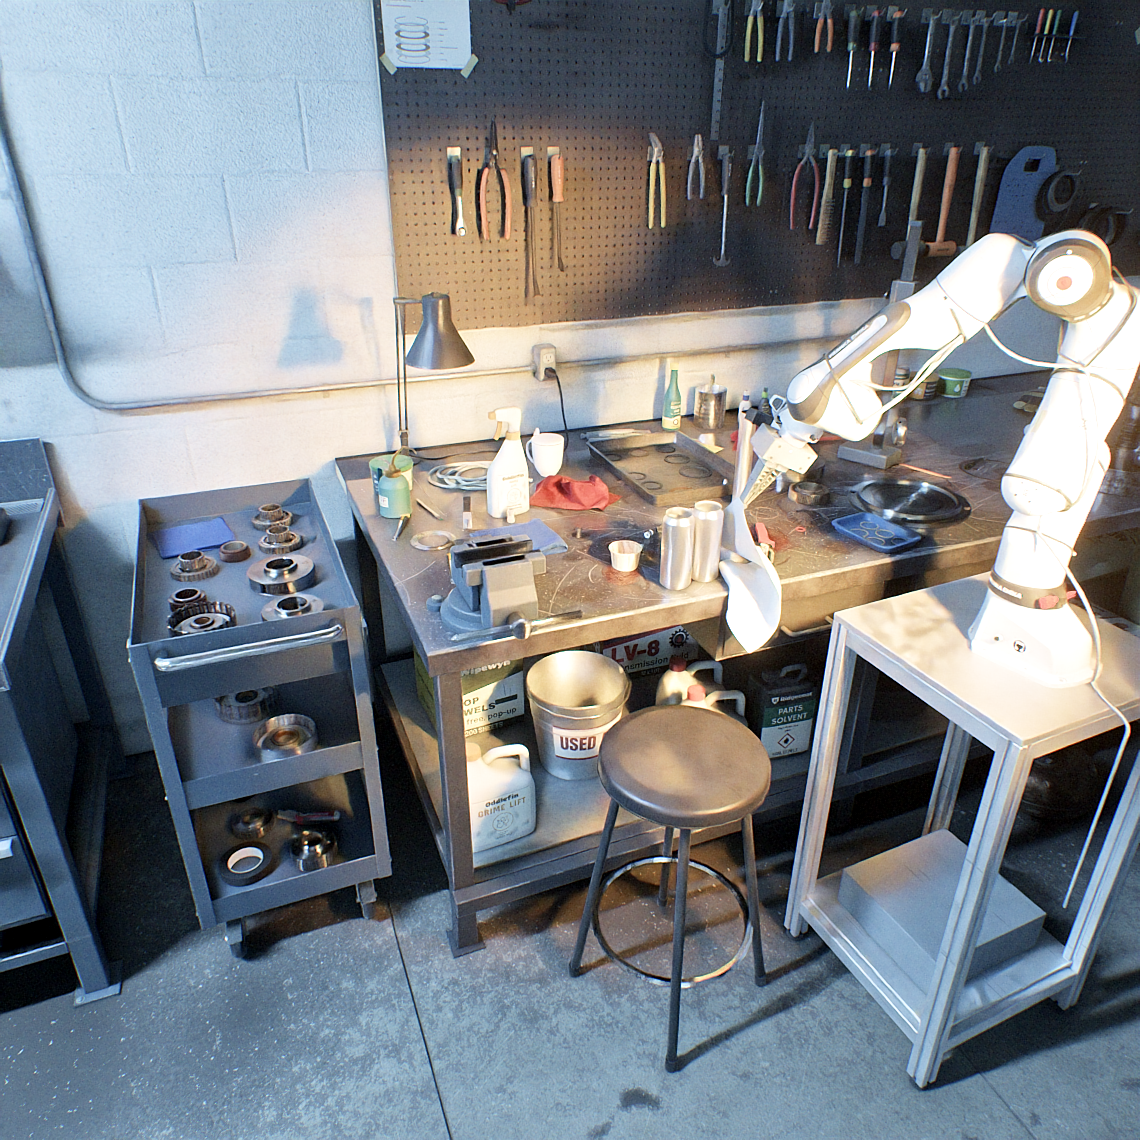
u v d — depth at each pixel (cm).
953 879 196.6
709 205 263.8
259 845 216.3
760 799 164.8
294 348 238.6
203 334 228.7
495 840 209.7
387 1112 175.3
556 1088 179.6
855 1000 197.8
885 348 146.5
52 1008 195.6
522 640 170.3
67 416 225.1
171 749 175.5
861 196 282.0
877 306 305.2
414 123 224.4
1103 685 151.5
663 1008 195.6
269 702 210.2
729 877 229.2
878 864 200.3
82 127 201.3
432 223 236.3
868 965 189.1
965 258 139.3
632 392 283.4
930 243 294.0
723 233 264.5
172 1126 173.0
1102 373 135.0
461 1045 187.7
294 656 181.6
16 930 192.1
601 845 183.9
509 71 227.6
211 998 197.6
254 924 215.4
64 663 251.9
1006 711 144.6
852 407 153.9
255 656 174.0
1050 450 140.1
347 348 243.8
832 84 262.2
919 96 274.7
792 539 208.7
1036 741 139.9
